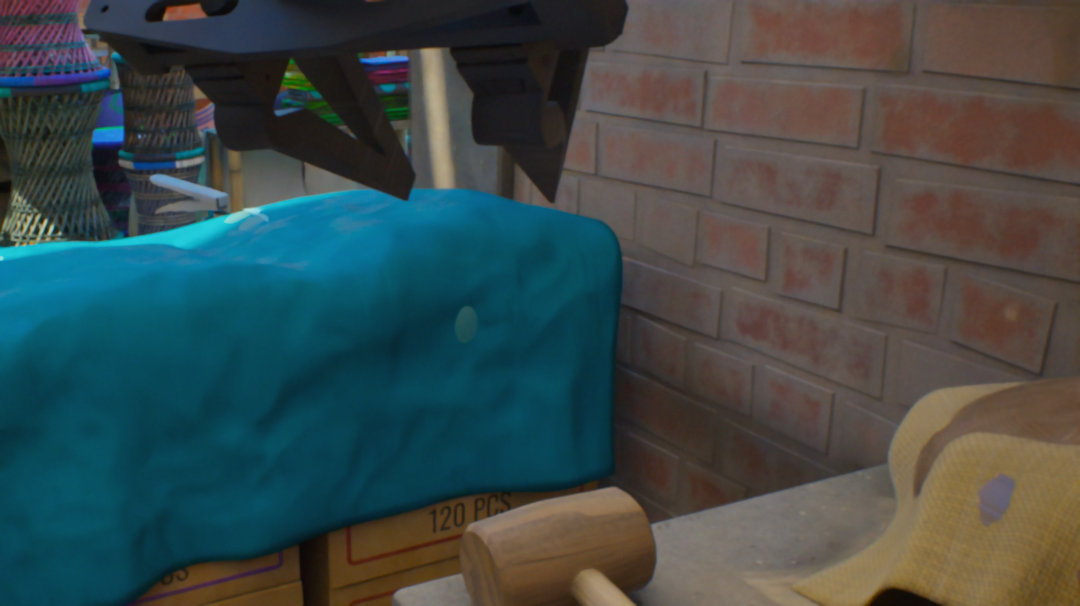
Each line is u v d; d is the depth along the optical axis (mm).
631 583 737
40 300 1286
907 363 1233
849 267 1289
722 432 1515
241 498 1360
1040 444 695
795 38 1310
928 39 1157
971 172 1137
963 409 789
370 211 1568
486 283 1459
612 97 1618
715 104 1438
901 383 1243
